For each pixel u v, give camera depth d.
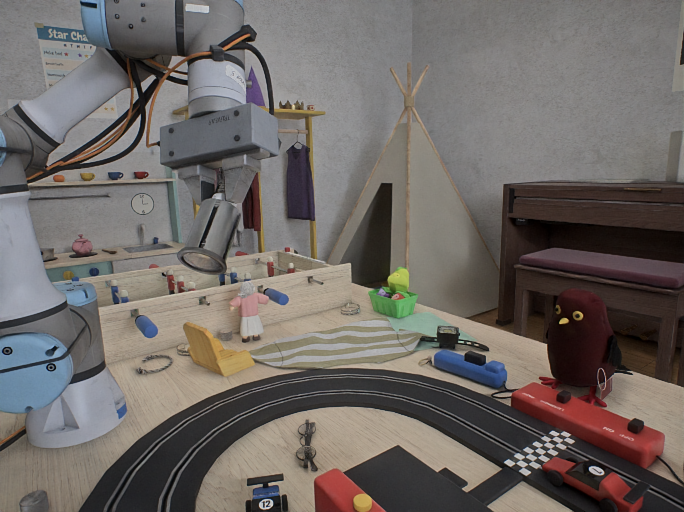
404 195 2.669
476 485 0.517
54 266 2.029
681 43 2.126
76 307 0.605
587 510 0.465
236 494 0.513
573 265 1.734
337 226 3.322
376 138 3.416
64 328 0.517
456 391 0.716
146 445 0.596
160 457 0.570
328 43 3.059
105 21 0.456
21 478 0.550
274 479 0.493
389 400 0.694
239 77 0.494
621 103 2.367
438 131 3.393
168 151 0.498
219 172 2.345
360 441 0.606
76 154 0.611
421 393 0.712
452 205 2.837
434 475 0.462
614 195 1.995
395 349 0.893
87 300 0.624
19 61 2.116
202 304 0.966
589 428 0.576
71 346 0.515
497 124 2.979
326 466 0.557
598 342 0.658
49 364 0.485
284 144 2.976
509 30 2.820
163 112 2.515
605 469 0.484
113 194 2.397
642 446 0.531
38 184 2.102
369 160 3.407
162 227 2.568
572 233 2.599
